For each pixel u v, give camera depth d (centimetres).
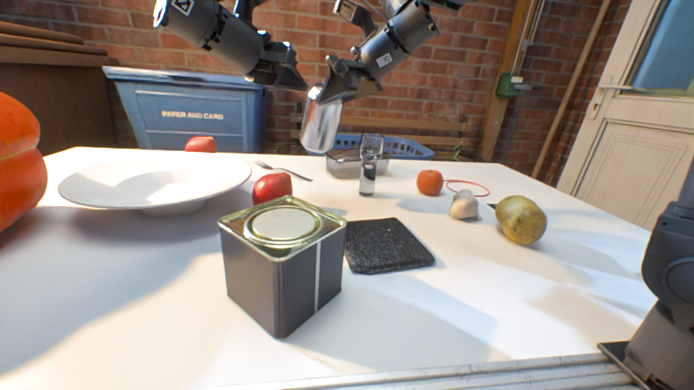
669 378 21.6
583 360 25.0
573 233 52.8
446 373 22.8
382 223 47.9
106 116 127.1
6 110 33.6
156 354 24.4
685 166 119.6
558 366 24.6
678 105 118.9
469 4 152.2
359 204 57.4
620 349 25.7
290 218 29.7
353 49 40.7
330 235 27.6
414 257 39.2
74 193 39.3
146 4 129.4
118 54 135.3
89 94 115.9
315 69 152.5
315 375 23.8
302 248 24.5
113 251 37.0
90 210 46.5
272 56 34.0
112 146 132.5
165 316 28.1
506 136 188.5
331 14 143.2
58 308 28.0
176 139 117.8
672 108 120.6
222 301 30.5
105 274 33.0
